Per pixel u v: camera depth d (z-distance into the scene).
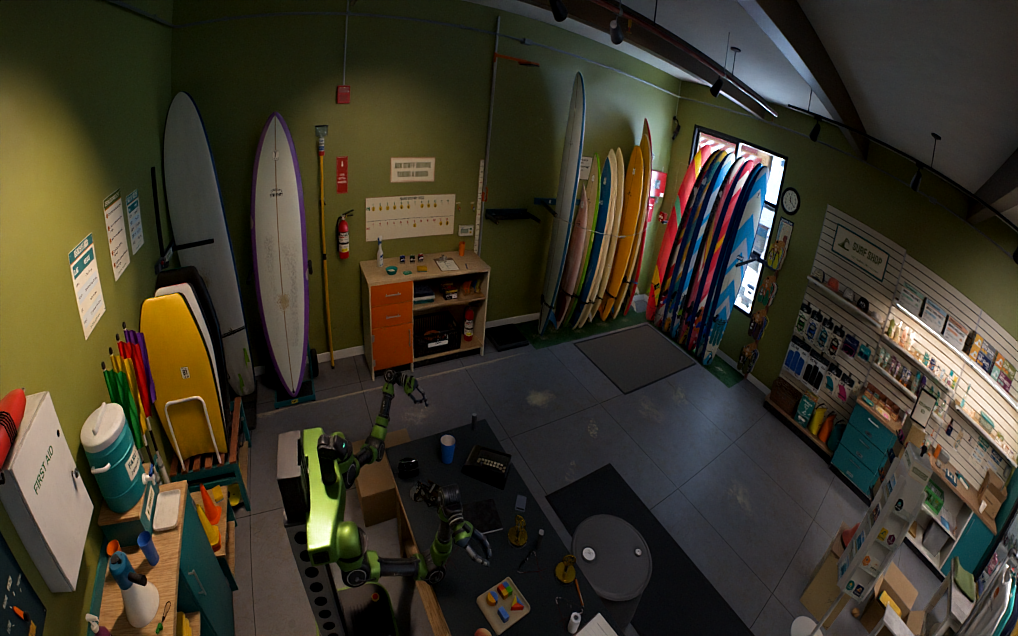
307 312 3.429
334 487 1.388
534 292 5.430
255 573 2.129
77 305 1.055
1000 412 1.734
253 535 2.342
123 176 1.549
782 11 1.317
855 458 3.305
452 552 1.731
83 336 1.103
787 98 3.525
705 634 2.237
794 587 2.479
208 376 2.029
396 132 3.669
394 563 1.442
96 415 1.046
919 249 2.693
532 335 5.244
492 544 1.799
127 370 1.366
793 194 4.157
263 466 2.845
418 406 3.816
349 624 1.840
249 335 3.539
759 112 4.223
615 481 3.370
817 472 3.626
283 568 2.228
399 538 2.411
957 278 2.259
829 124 3.518
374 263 3.965
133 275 1.746
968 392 2.169
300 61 2.906
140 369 1.521
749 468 3.640
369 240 3.928
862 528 1.799
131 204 1.691
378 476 2.713
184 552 1.307
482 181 4.381
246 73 2.667
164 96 2.151
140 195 1.838
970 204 1.910
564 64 4.340
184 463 2.131
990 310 1.865
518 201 4.750
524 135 4.446
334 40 2.998
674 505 3.199
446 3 3.391
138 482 1.180
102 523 1.011
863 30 1.177
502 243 4.856
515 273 5.136
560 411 4.072
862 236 3.362
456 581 1.617
